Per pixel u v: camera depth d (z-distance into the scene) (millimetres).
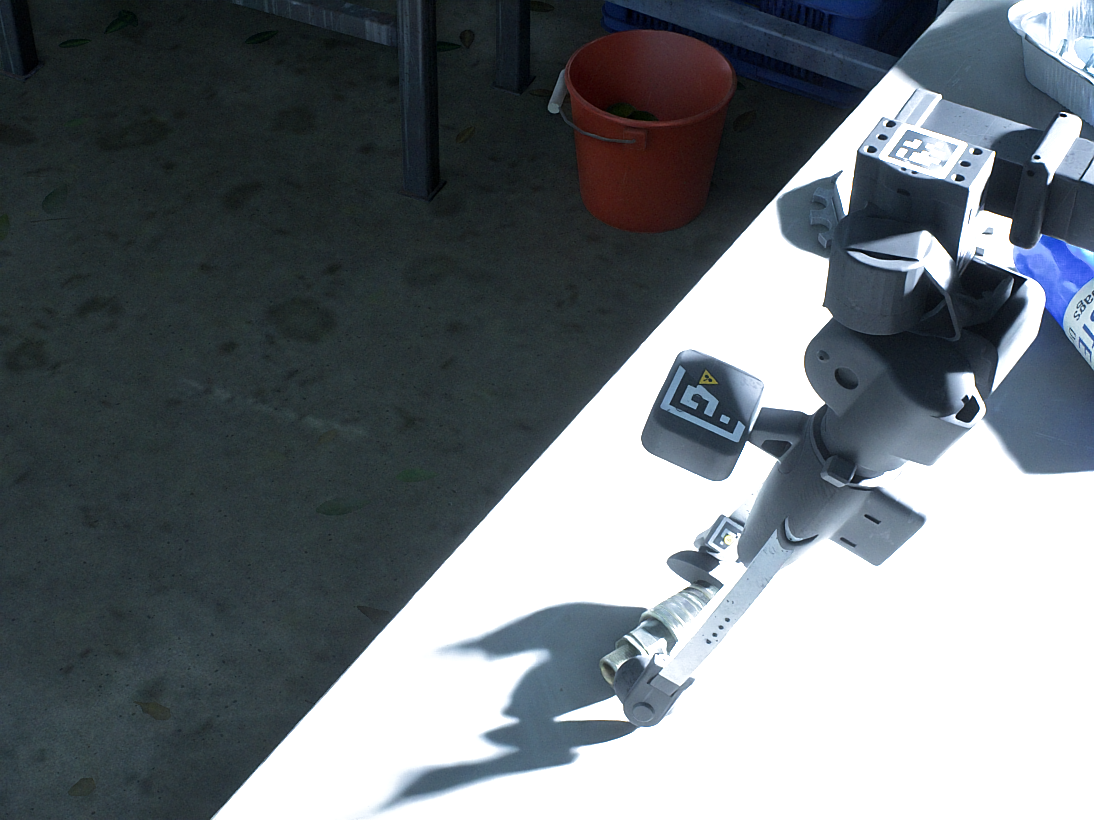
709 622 987
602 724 1078
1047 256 1301
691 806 1040
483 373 2388
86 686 2030
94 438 2296
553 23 2957
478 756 1061
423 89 2519
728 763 1061
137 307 2467
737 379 950
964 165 865
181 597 2121
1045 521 1195
